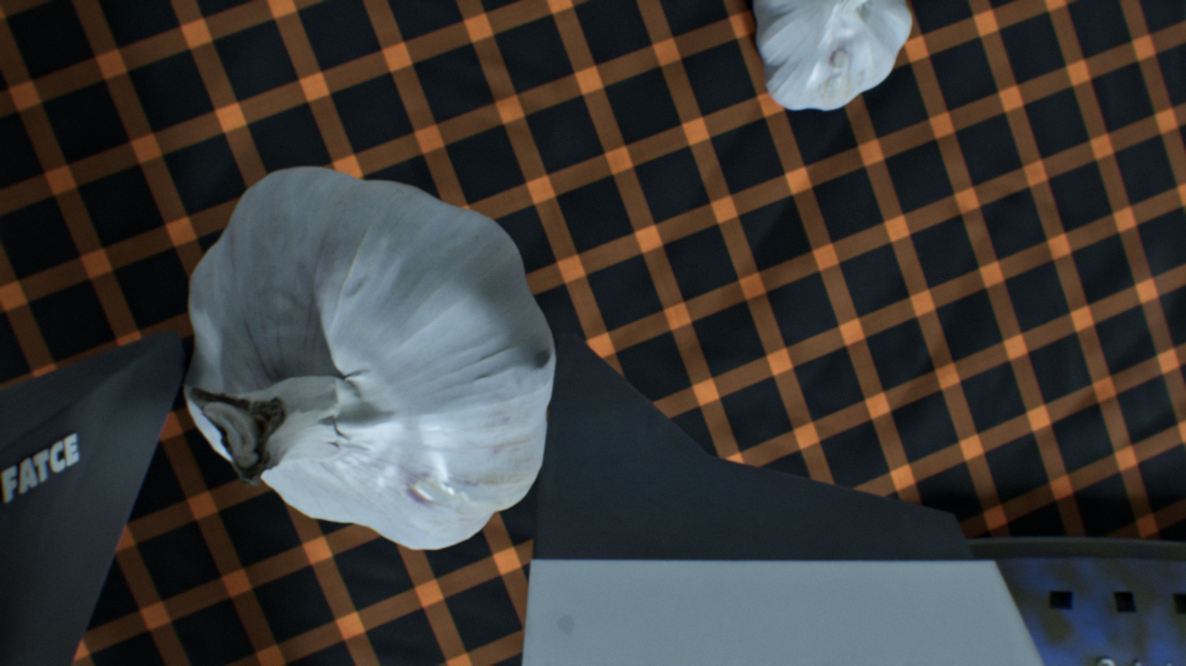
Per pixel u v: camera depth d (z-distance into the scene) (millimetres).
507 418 128
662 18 341
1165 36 368
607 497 84
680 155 345
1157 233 373
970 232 362
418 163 333
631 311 347
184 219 324
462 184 336
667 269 347
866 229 357
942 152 359
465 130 334
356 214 124
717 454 354
